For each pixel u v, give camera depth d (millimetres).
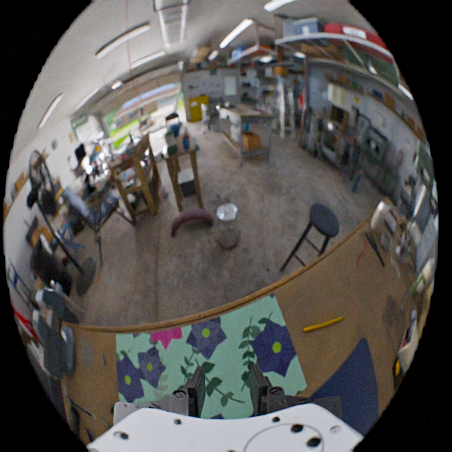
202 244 1584
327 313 248
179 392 61
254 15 1178
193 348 248
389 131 1100
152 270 1408
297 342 229
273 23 1322
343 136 1822
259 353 231
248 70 5570
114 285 1280
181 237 1671
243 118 2133
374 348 123
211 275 1344
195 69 4824
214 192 2181
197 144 3579
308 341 223
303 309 271
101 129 4718
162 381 197
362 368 114
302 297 290
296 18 842
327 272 314
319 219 824
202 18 1315
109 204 1421
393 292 171
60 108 1044
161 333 266
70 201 905
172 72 4394
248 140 2515
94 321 966
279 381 186
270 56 3900
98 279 1315
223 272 1354
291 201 1927
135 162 1451
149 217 1963
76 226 1823
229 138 3185
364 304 218
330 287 286
